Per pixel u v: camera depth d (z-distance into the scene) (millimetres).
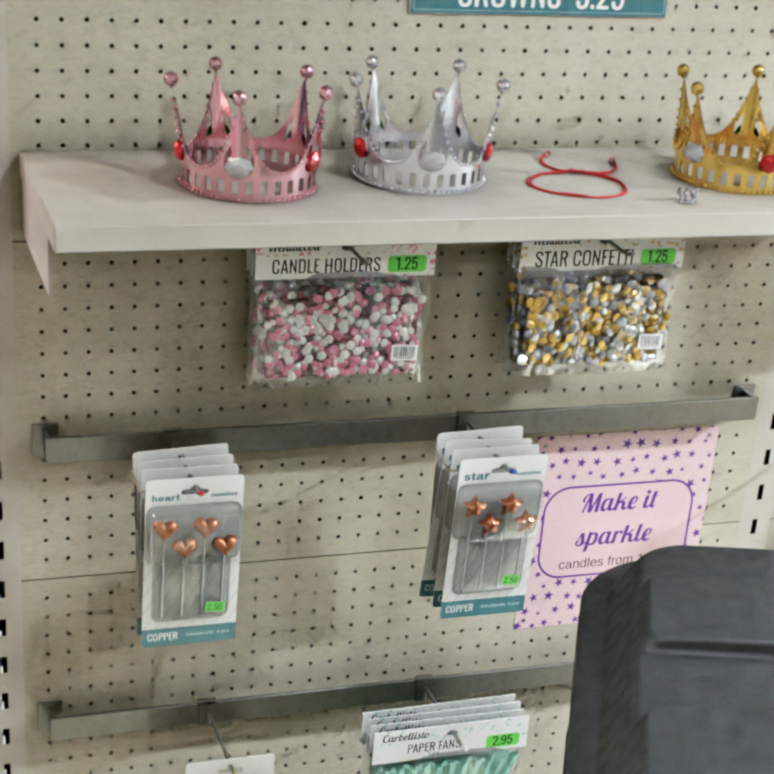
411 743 2016
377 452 1982
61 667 1983
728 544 2206
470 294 1926
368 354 1827
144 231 1505
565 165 1804
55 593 1936
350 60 1759
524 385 2002
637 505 2132
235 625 2030
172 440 1848
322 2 1723
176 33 1692
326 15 1730
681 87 1805
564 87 1846
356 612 2075
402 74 1783
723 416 2070
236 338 1862
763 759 1299
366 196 1638
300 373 1810
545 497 2083
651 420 2040
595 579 1694
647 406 2029
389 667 2129
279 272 1756
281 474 1956
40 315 1782
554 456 2060
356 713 2145
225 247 1535
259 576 2009
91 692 2011
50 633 1958
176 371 1858
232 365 1875
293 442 1905
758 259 2022
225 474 1787
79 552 1922
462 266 1907
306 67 1648
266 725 2111
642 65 1863
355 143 1669
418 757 2029
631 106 1881
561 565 2138
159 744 2075
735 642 1466
